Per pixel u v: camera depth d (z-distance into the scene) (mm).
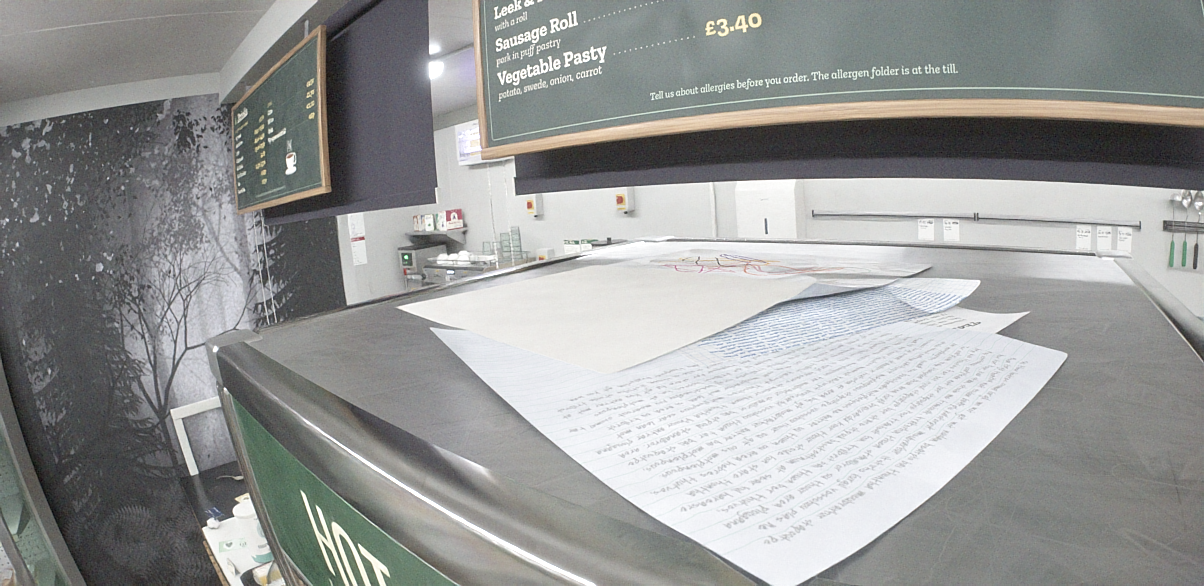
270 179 1466
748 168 648
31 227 1247
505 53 753
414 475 176
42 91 1174
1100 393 163
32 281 1261
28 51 866
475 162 4151
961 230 2290
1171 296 249
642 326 345
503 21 745
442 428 222
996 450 149
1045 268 400
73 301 1413
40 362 1287
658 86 613
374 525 209
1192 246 1463
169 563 1654
